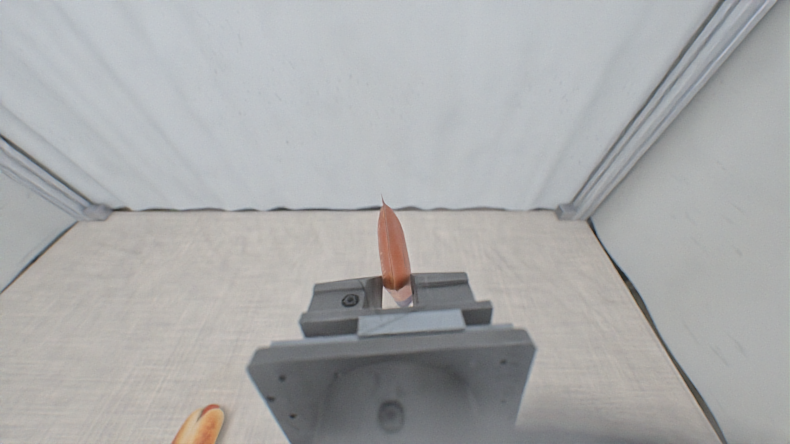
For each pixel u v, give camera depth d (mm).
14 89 384
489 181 524
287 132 437
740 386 307
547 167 480
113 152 470
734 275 312
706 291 341
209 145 458
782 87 270
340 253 506
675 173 377
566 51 340
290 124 427
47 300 447
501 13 308
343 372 89
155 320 423
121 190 543
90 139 451
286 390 93
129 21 317
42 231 519
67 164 501
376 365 87
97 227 556
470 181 519
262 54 346
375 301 151
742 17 278
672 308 385
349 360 86
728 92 316
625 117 404
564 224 548
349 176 511
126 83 368
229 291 456
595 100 387
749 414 298
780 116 273
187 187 543
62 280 473
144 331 412
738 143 307
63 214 547
